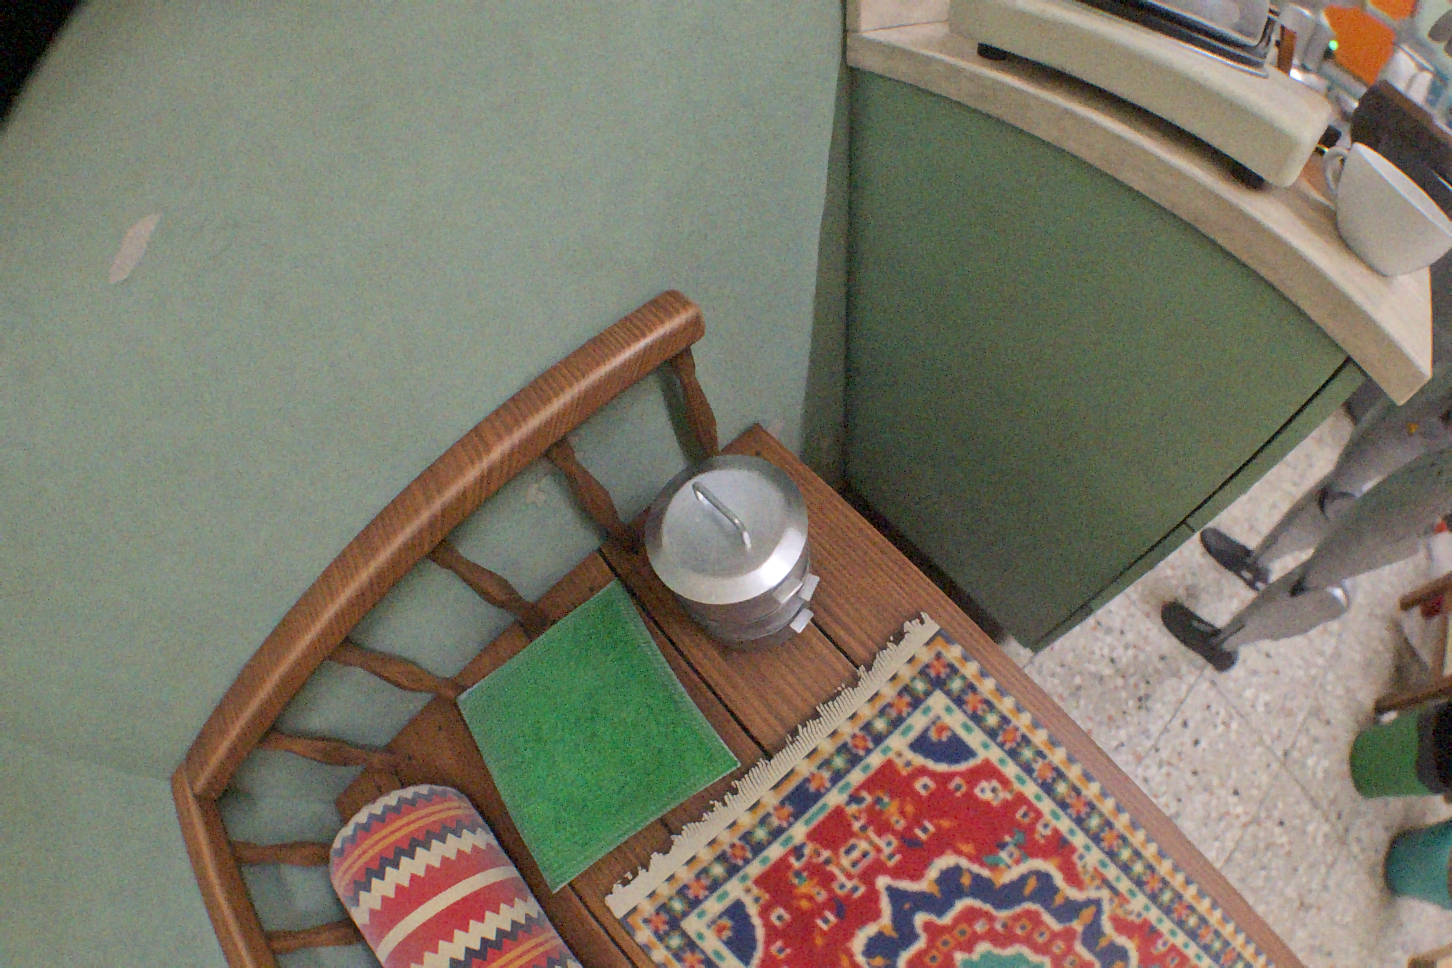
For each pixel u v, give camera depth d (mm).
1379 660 956
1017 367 491
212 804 271
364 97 149
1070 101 259
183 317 140
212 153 98
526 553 533
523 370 381
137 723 208
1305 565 664
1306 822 835
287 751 356
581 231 328
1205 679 962
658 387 513
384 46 134
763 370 616
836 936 459
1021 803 503
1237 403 325
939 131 351
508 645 571
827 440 862
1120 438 447
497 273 304
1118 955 438
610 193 320
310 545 312
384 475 338
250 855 291
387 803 375
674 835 494
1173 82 204
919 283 508
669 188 350
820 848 491
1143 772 902
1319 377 256
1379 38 407
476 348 334
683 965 446
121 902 127
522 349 366
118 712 186
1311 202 240
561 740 469
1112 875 471
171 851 215
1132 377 392
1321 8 292
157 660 216
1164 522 467
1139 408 407
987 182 360
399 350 284
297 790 431
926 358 588
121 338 107
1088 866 476
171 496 186
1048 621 769
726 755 494
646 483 610
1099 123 251
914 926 461
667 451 597
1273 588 742
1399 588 1026
